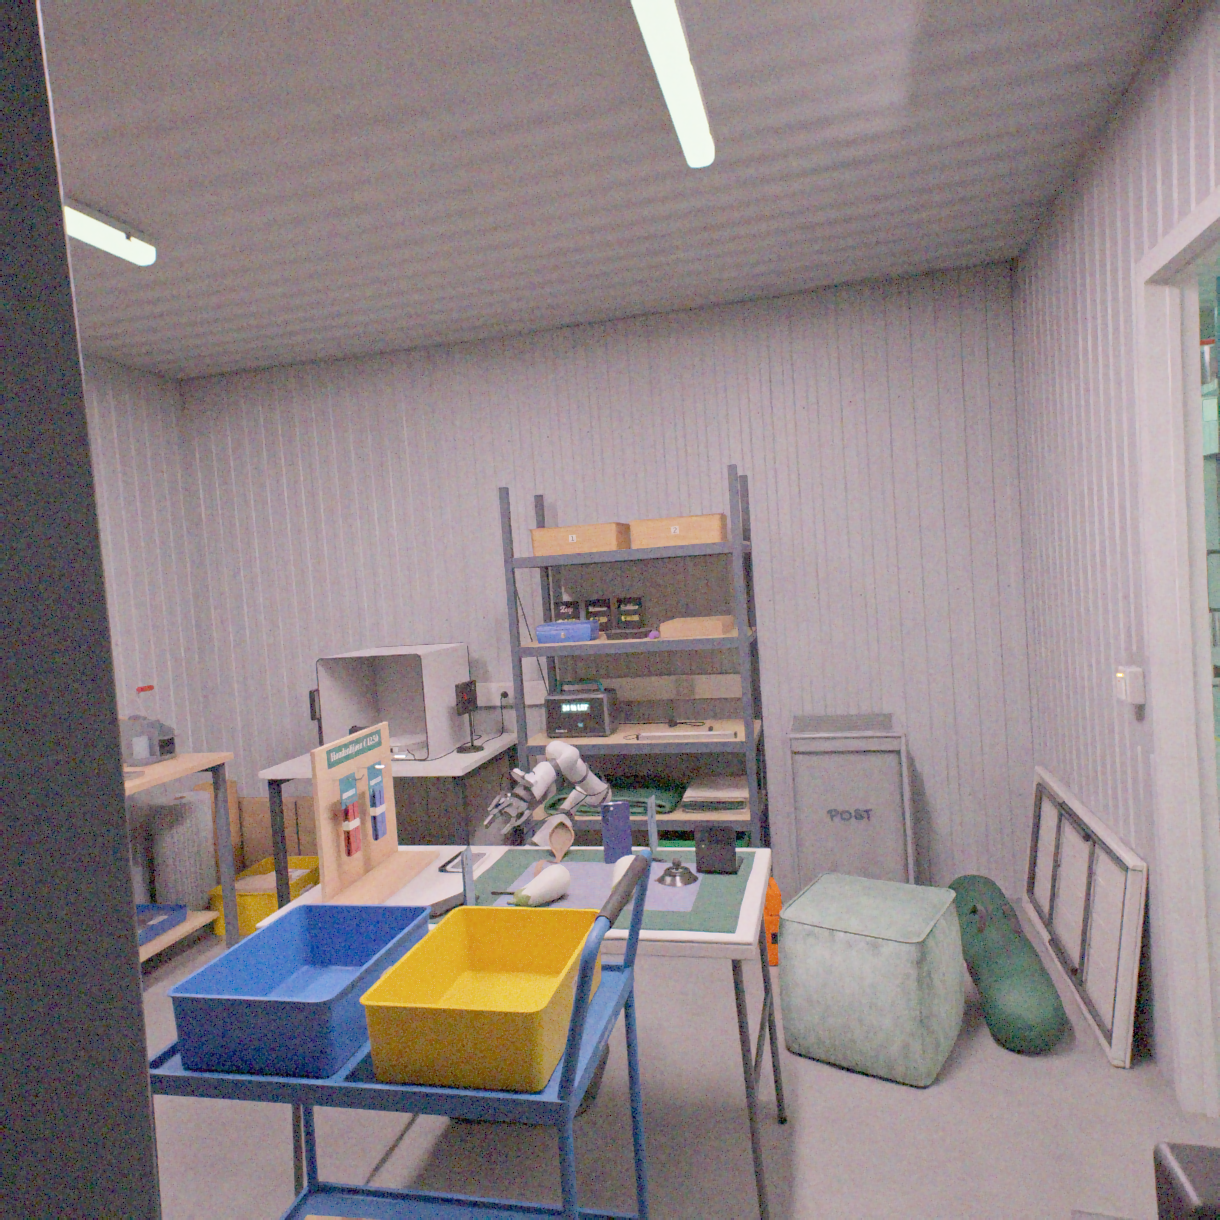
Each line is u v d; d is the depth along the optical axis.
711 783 3.891
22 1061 0.145
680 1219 2.107
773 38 2.014
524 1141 2.431
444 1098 1.426
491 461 4.308
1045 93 2.362
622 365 4.122
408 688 4.334
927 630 3.869
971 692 3.836
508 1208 1.930
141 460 4.412
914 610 3.873
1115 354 2.552
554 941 1.836
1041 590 3.583
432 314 3.844
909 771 3.920
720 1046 2.828
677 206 2.886
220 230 2.840
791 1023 2.727
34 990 0.148
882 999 2.546
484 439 4.309
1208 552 2.747
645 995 3.193
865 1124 2.404
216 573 4.719
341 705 4.058
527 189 2.683
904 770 3.439
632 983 1.814
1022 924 3.582
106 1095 0.161
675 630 3.660
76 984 0.156
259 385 4.587
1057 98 2.394
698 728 3.859
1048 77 2.284
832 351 3.888
